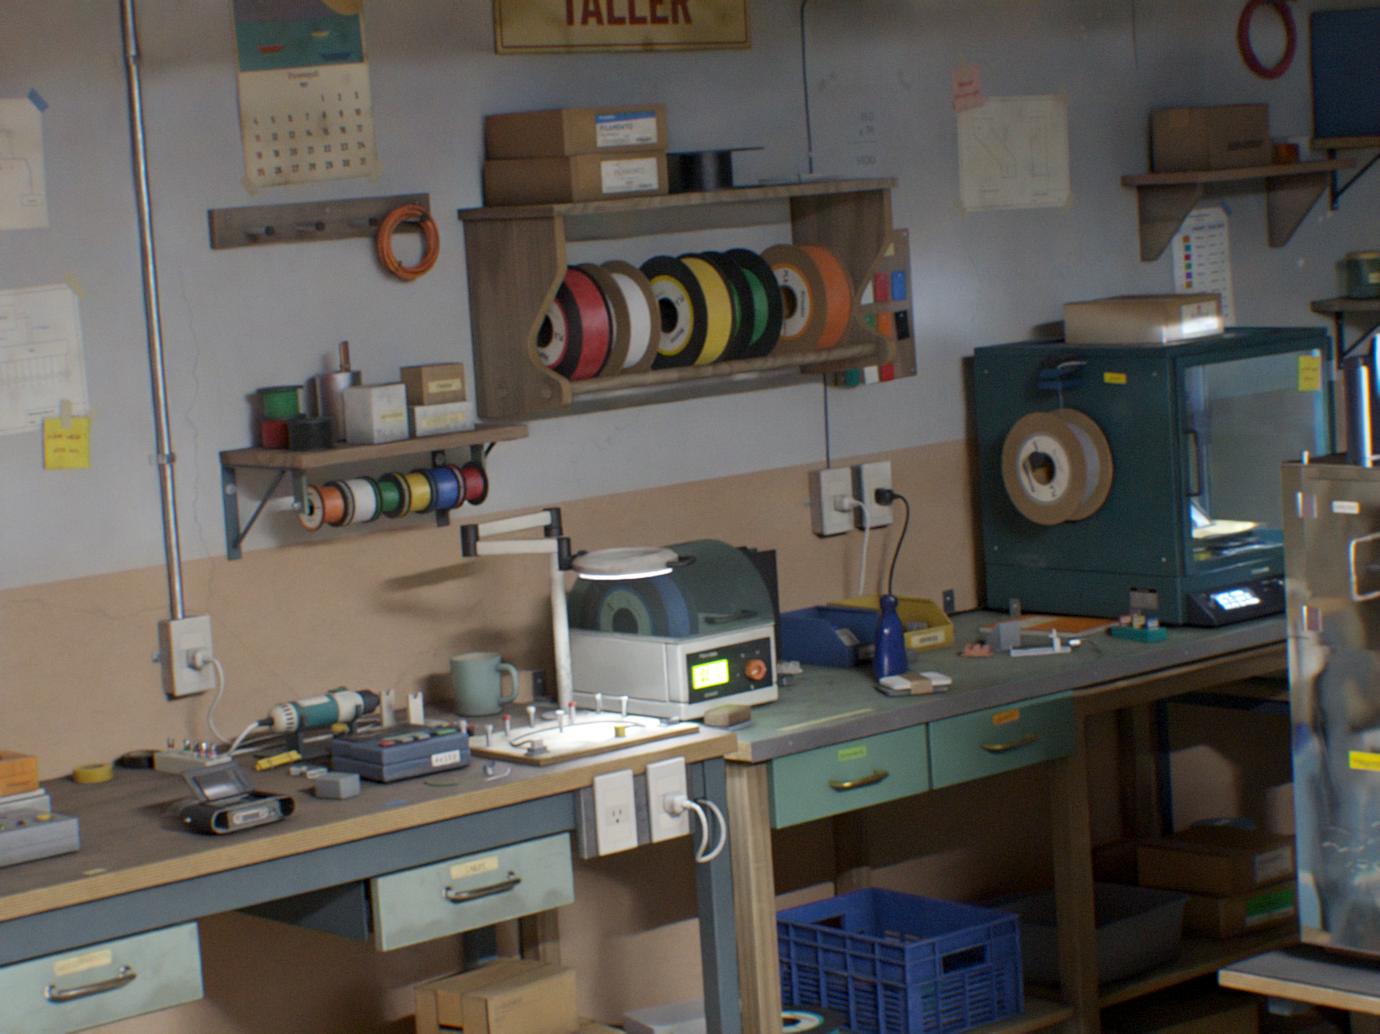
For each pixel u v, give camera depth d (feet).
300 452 16.563
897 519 20.130
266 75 17.010
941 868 20.514
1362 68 22.131
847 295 18.767
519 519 16.784
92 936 14.121
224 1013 17.111
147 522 16.679
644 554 16.508
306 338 17.257
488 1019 16.307
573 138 17.392
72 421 16.355
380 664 17.659
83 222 16.363
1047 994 18.881
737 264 18.328
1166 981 19.033
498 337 17.775
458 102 17.831
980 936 18.217
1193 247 21.783
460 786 15.473
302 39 17.148
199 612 16.904
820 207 19.243
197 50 16.748
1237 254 22.094
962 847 20.627
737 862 16.888
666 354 18.329
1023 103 20.675
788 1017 17.855
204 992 17.025
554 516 16.955
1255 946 19.555
